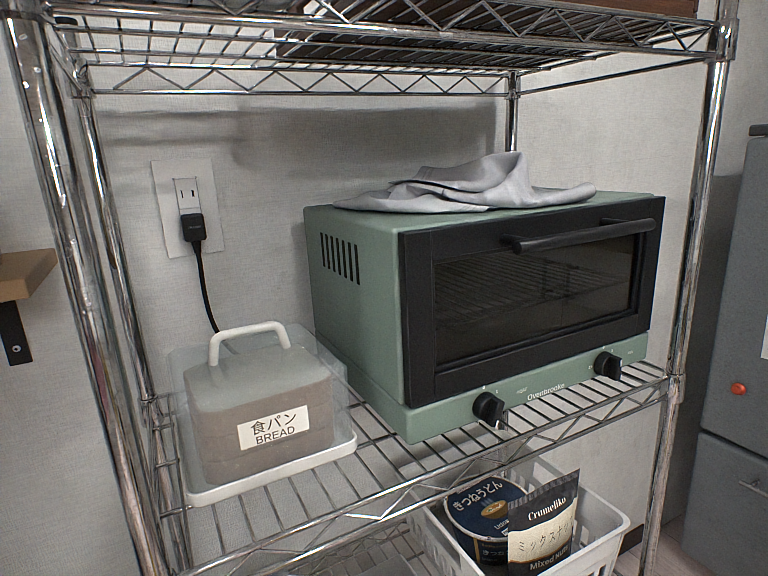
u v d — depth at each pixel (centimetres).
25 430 56.0
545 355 47.7
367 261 43.1
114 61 47.7
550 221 43.7
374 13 35.5
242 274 63.7
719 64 45.8
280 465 40.6
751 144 94.4
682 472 136.7
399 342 40.6
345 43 43.4
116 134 53.3
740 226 98.7
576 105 84.5
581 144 87.3
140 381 55.5
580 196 46.1
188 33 37.6
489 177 47.6
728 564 113.8
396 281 39.0
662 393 56.9
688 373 125.0
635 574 123.4
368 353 46.9
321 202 66.5
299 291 68.1
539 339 47.3
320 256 54.9
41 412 56.3
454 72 65.4
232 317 64.4
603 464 116.2
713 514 114.9
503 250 42.3
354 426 78.3
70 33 45.0
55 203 23.5
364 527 38.9
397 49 46.0
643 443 122.7
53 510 59.5
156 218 57.2
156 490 40.9
